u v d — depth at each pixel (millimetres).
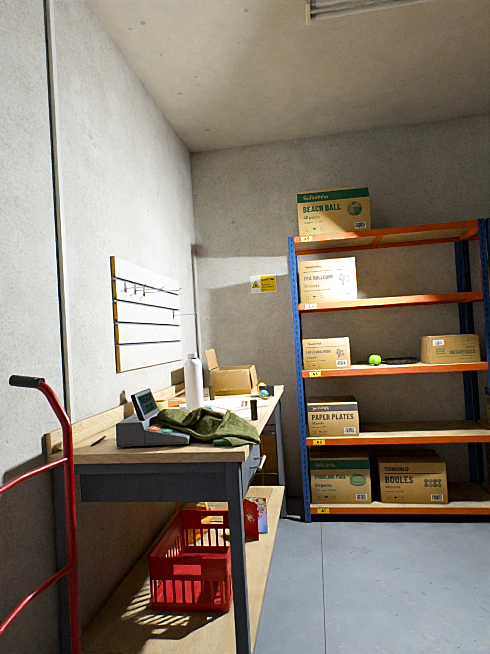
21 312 1284
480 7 1968
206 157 3294
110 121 1963
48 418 1381
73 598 1126
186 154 3208
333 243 2977
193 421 1432
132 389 2021
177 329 2682
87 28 1800
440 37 2157
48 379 1394
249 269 3236
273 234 3211
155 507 2209
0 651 1123
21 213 1312
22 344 1280
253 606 1560
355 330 3114
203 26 1985
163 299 2463
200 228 3297
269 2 1865
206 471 1294
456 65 2398
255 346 3225
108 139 1932
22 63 1361
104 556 1675
